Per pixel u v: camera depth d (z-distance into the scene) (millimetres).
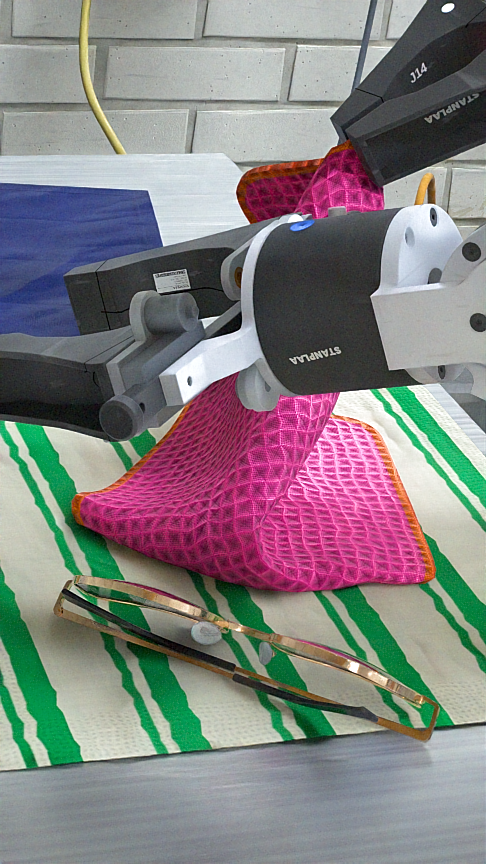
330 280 681
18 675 755
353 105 857
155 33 2474
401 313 663
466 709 766
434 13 877
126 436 655
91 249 1106
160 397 670
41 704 740
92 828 684
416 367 668
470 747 747
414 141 859
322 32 2541
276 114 2571
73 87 2471
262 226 783
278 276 691
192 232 1144
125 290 786
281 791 713
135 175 1211
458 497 909
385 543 853
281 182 892
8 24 2418
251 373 703
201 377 680
